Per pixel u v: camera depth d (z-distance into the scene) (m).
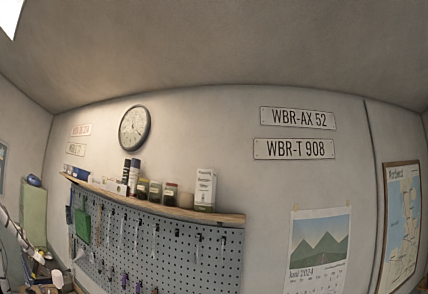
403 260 0.356
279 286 0.602
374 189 0.617
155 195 0.843
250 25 0.580
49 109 1.259
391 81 0.544
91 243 0.783
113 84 0.966
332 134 0.770
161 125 0.964
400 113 0.673
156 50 0.725
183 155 0.883
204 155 0.863
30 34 0.303
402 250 0.392
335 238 0.610
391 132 0.667
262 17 0.535
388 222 0.514
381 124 0.705
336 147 0.745
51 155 1.202
